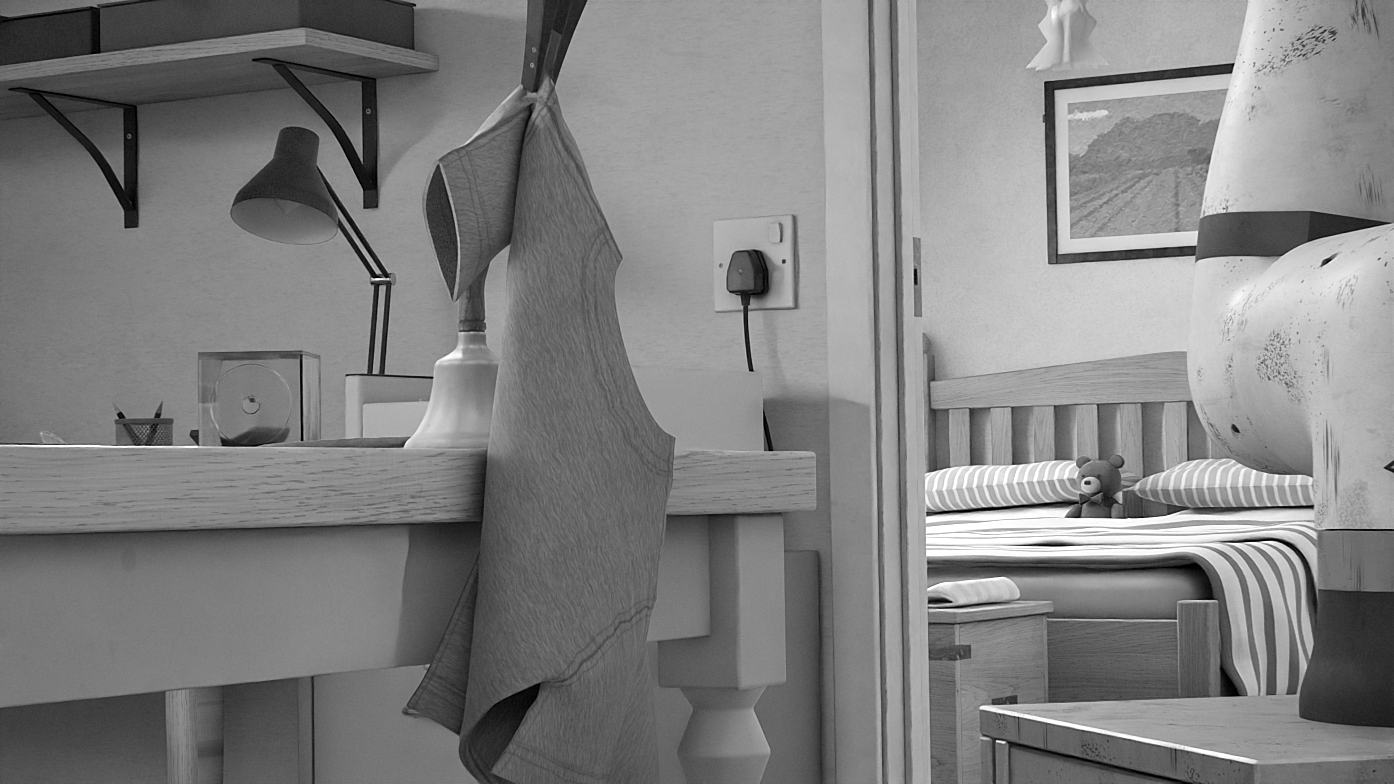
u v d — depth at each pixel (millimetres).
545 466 1553
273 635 1481
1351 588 1407
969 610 5486
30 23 3887
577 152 1600
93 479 1312
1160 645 5764
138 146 4143
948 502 7644
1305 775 1228
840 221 3517
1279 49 1596
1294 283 1488
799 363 3558
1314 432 1444
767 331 3583
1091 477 7228
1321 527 1433
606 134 3718
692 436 3349
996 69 8171
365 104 3921
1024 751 1493
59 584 1347
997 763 1527
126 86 3953
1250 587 5883
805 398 3552
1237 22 7794
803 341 3556
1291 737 1331
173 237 4104
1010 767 1514
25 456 1274
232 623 1453
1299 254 1522
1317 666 1428
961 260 8214
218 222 4060
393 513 1507
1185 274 7854
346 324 3934
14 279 4266
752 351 3594
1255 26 1617
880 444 3496
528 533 1541
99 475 1315
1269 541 6245
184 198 4095
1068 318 8034
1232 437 1594
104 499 1317
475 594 1574
